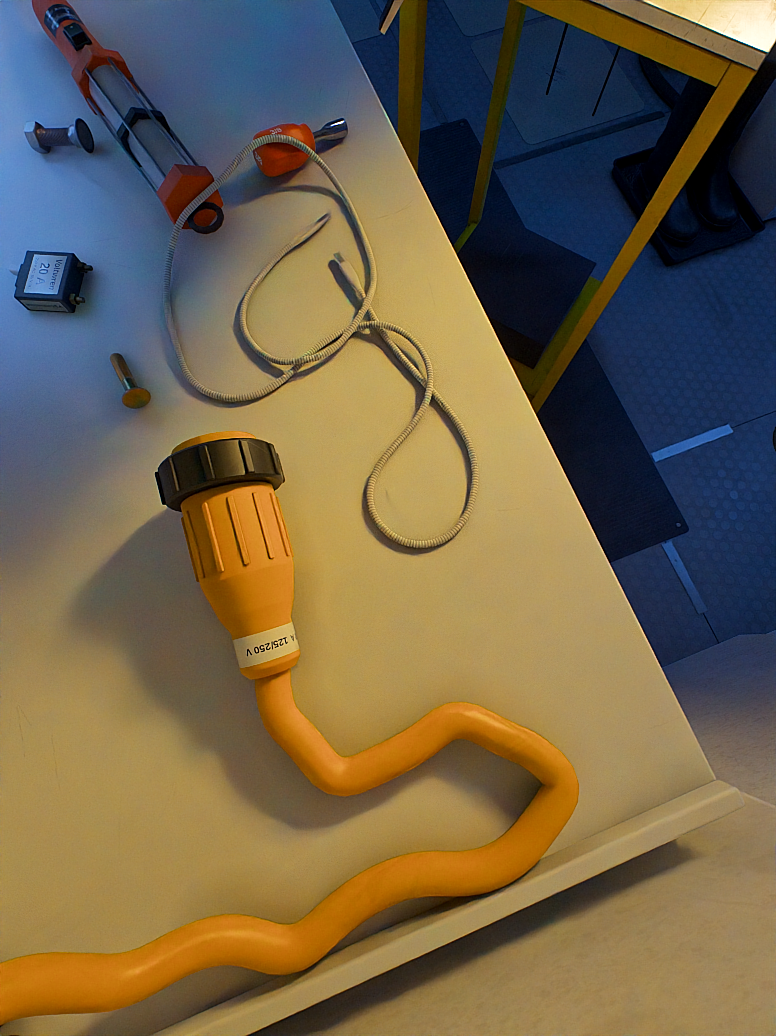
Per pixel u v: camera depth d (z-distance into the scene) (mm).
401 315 449
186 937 299
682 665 1068
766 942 263
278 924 324
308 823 350
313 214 475
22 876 342
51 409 426
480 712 347
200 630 382
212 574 327
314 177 486
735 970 255
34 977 250
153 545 397
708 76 524
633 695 371
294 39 530
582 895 359
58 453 416
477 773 358
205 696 370
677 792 355
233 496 332
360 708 368
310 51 526
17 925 335
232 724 365
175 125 501
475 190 1242
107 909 337
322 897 339
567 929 331
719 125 553
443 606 386
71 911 337
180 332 444
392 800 353
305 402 428
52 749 361
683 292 1455
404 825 349
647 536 1276
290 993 308
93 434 420
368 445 418
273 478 354
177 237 444
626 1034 244
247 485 338
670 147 1379
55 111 505
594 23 537
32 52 525
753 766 556
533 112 1617
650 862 366
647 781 356
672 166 613
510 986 302
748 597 1242
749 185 1477
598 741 363
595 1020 258
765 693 745
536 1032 264
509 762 359
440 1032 289
